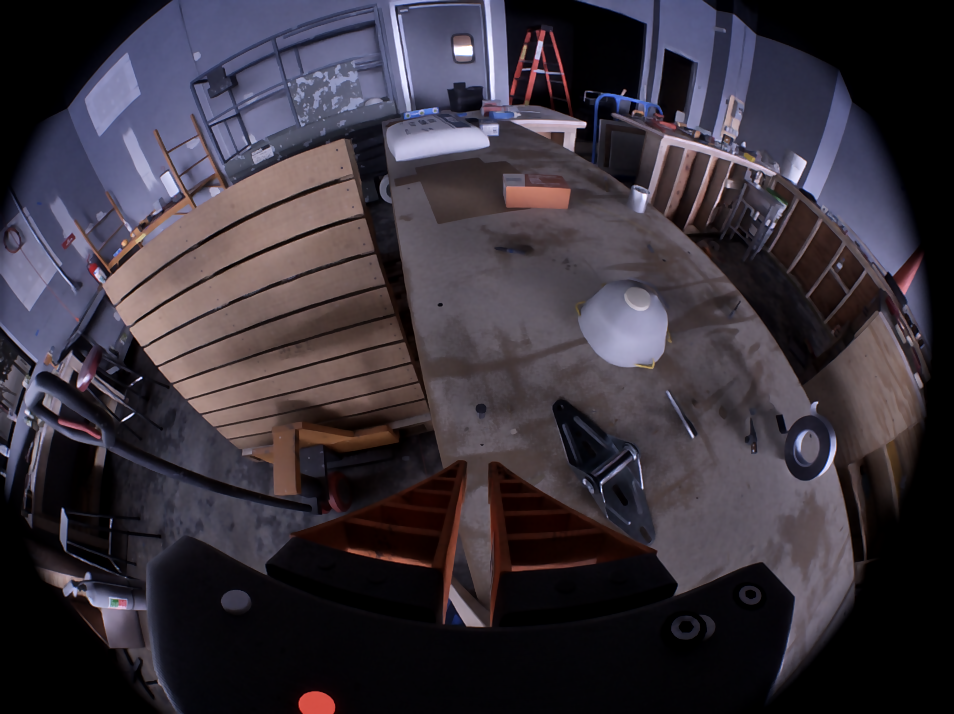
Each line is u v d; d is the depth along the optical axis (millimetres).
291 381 883
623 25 1745
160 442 1226
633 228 460
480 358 324
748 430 220
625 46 2021
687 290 359
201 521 949
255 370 816
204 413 890
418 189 601
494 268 410
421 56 1862
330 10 1150
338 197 566
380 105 1696
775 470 178
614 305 294
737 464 202
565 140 1199
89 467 784
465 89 1132
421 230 488
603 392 284
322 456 976
